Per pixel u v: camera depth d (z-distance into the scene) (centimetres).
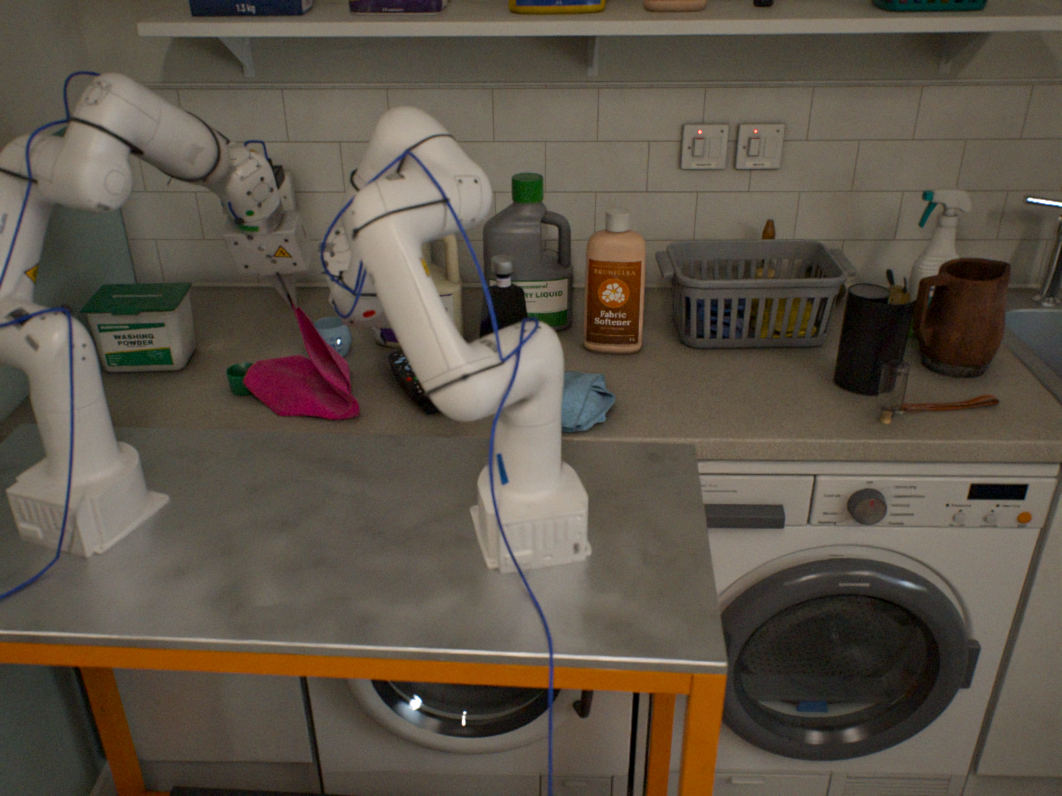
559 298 180.4
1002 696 175.9
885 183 191.4
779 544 161.3
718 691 104.5
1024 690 175.1
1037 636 169.0
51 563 116.9
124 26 182.4
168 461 138.2
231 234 140.7
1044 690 174.9
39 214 119.4
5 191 115.9
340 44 182.8
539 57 182.9
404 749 187.0
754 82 182.8
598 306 171.1
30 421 156.4
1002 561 161.6
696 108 185.5
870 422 153.6
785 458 150.9
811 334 176.0
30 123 164.9
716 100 184.7
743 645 166.7
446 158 107.7
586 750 185.8
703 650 104.3
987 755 183.1
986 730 181.2
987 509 156.0
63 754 177.3
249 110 188.2
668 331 183.7
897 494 155.1
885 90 183.0
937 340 164.5
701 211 195.2
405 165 109.6
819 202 193.6
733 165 190.5
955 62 181.3
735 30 157.0
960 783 187.2
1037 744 181.3
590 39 180.7
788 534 160.2
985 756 183.3
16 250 118.5
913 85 182.5
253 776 199.9
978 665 172.6
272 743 187.2
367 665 106.7
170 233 200.7
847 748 177.0
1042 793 195.4
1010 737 180.7
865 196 192.8
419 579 115.0
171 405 160.6
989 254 197.8
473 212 108.6
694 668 103.2
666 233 197.6
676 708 179.8
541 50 182.2
